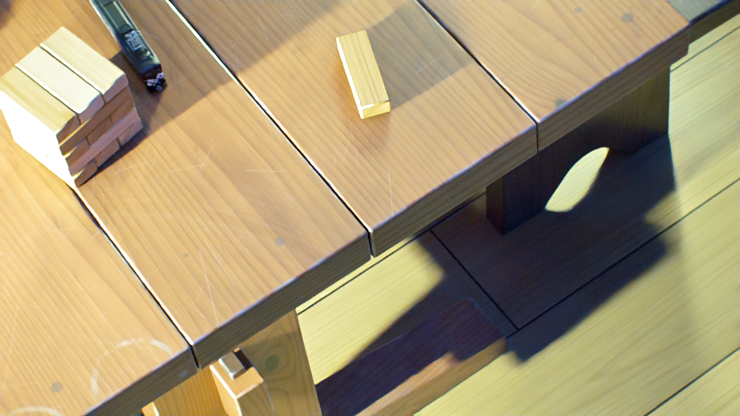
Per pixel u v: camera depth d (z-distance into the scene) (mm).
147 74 1470
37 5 1546
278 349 1847
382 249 1424
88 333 1368
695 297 2187
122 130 1444
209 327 1361
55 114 1387
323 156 1434
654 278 2207
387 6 1509
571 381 2143
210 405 1844
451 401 2144
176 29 1517
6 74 1412
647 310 2184
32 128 1403
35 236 1419
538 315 2195
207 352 1375
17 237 1421
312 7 1516
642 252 2228
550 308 2198
